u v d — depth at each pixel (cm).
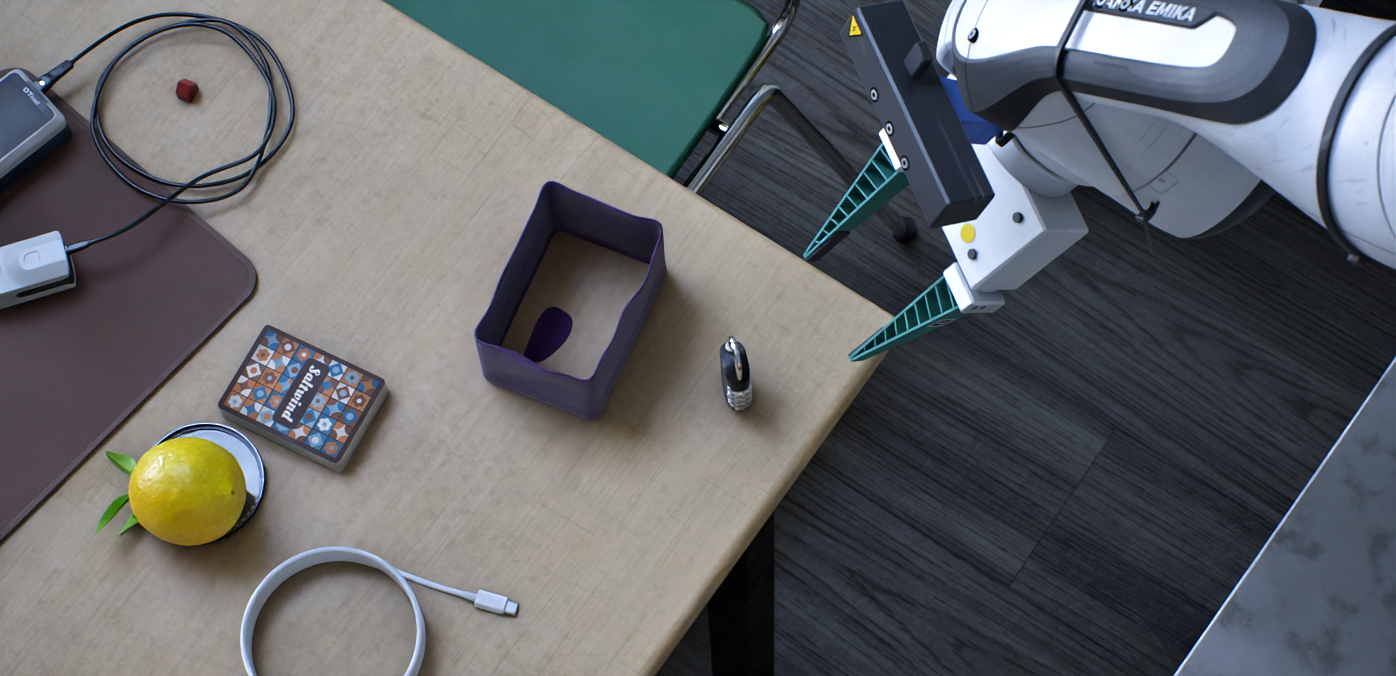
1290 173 122.2
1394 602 170.7
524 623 171.9
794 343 178.4
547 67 219.9
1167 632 248.0
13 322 180.1
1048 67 133.5
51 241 179.2
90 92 186.6
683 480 175.1
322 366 176.9
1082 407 256.2
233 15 188.5
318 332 179.6
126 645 172.1
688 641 249.0
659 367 178.0
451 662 171.1
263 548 174.2
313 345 179.3
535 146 184.1
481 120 185.0
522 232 174.1
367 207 182.8
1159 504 252.5
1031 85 135.2
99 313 180.1
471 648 171.4
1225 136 124.4
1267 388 256.4
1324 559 171.9
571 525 174.2
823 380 177.4
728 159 266.7
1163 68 126.2
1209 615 248.5
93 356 179.0
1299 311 259.2
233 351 179.3
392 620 172.3
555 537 174.0
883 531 252.3
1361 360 257.2
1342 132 119.3
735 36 220.1
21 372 178.8
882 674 247.4
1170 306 259.7
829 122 267.9
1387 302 259.2
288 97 186.0
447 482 175.5
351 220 182.5
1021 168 154.0
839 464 254.9
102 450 177.0
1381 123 117.4
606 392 176.2
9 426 177.4
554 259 181.0
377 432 176.9
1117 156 138.9
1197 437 254.8
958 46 139.7
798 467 175.8
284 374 176.8
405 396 177.8
